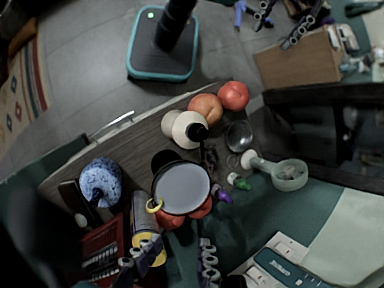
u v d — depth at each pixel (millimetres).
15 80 351
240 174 481
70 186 200
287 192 381
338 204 258
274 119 1793
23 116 460
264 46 1681
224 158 447
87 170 203
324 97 1060
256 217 346
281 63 1350
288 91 1345
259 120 1664
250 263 204
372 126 1284
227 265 235
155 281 146
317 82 1135
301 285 107
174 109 368
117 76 950
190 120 251
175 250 308
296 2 1971
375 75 762
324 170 370
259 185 458
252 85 1595
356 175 285
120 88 970
